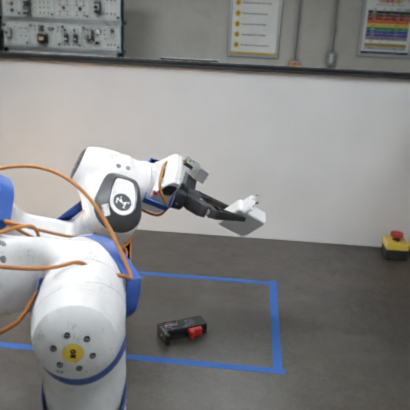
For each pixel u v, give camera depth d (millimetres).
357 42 4974
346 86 1716
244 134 1787
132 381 1108
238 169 1823
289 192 1831
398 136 1748
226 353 1218
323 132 1764
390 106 1722
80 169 976
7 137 1857
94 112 1807
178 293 1477
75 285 640
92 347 609
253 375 1145
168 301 1433
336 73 1688
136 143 1825
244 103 1757
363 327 1351
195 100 1768
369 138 1757
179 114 1785
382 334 1323
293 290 1524
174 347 1231
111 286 673
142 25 5140
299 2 4898
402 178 1786
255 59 5116
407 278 1632
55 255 720
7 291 687
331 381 1138
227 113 1771
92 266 692
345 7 4900
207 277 1578
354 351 1248
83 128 1825
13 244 693
